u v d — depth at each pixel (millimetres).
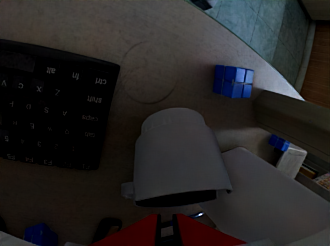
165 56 189
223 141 283
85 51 151
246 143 317
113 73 160
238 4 1017
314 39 1469
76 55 140
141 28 166
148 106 202
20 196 165
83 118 157
